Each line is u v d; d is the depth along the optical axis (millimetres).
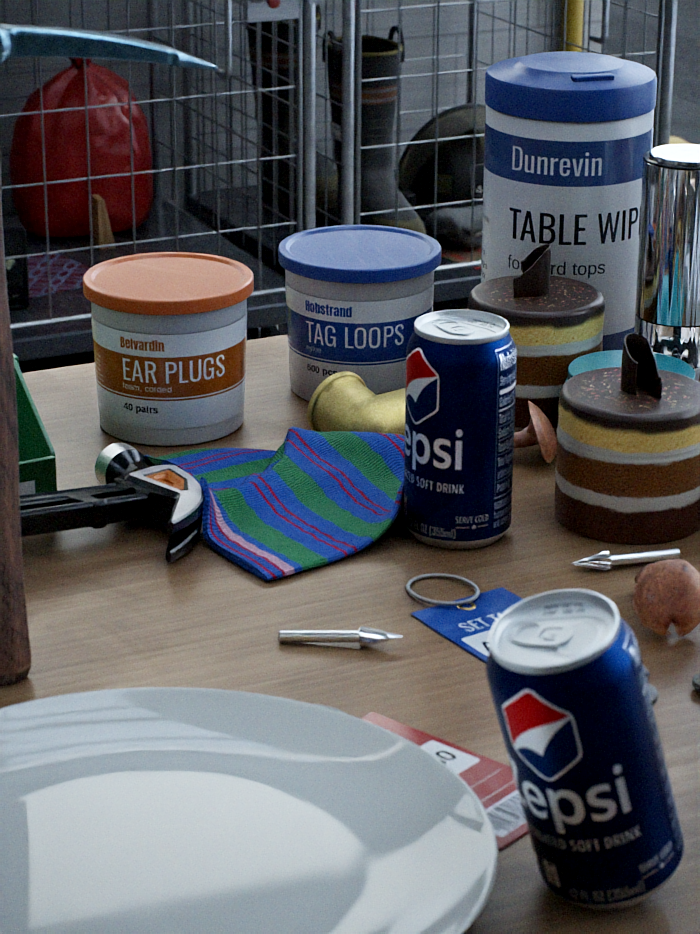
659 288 1411
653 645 1141
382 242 1477
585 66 1476
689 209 1387
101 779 989
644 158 1400
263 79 4553
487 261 1521
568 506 1272
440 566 1230
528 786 890
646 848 896
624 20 4345
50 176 4342
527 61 1489
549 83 1451
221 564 1231
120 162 4372
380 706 1080
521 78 1463
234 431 1418
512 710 870
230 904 896
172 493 1260
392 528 1278
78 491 1262
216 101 3861
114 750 1010
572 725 862
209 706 1034
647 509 1250
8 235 3977
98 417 1440
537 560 1238
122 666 1117
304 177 3983
